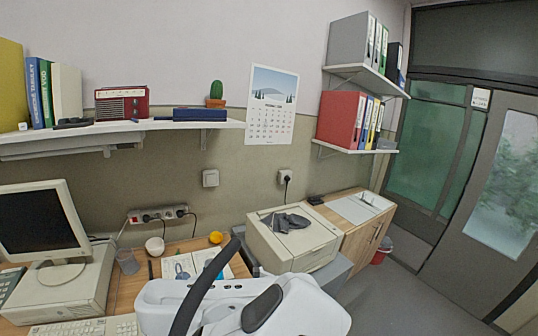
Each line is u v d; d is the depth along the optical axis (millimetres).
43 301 223
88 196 537
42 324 206
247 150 914
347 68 841
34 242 261
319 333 78
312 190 1312
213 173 823
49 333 193
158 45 514
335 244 774
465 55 897
